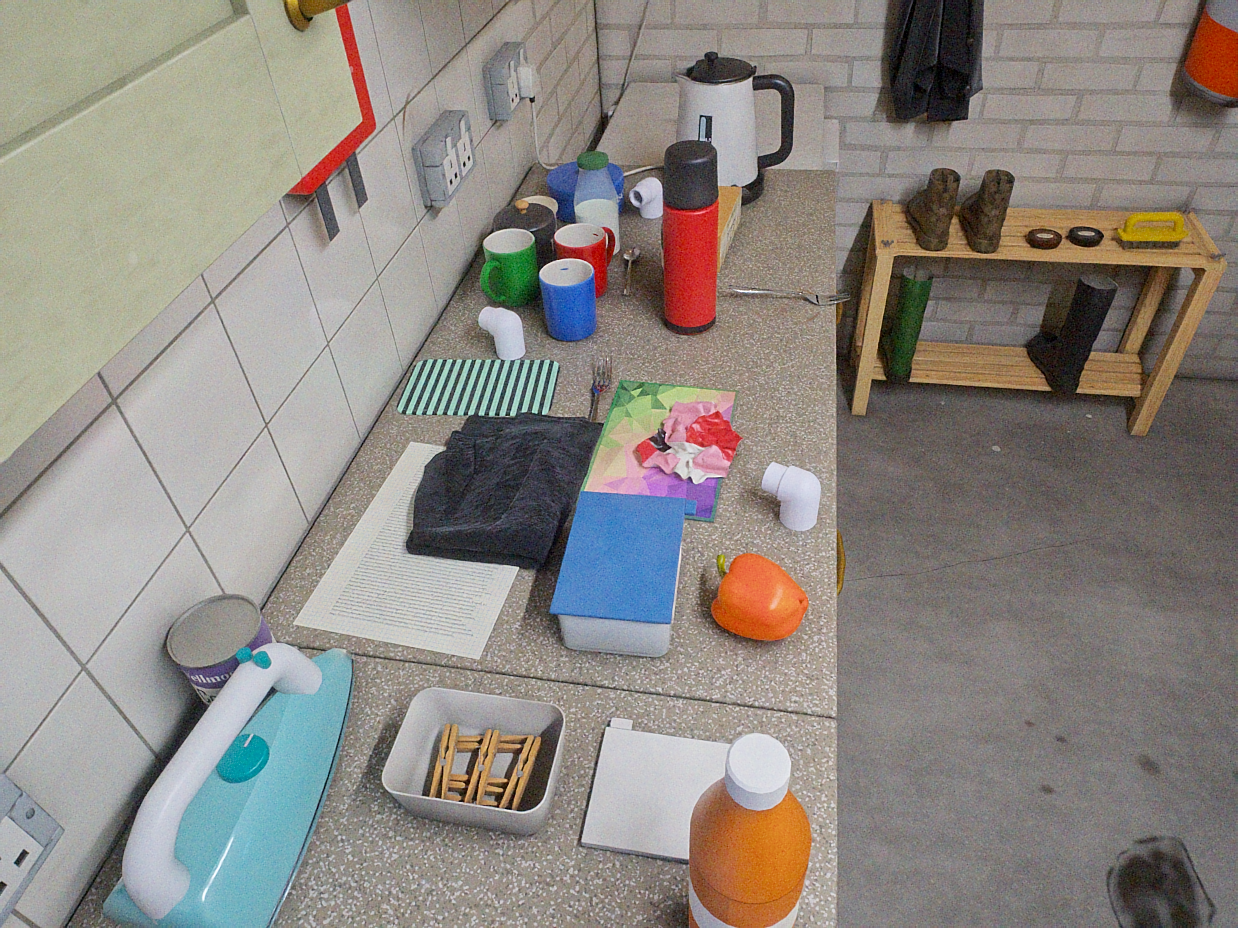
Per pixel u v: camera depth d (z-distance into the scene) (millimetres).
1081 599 1981
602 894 681
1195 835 1574
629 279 1372
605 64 2260
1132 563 2051
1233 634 1890
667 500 910
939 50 2013
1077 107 2123
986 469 2316
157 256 305
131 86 287
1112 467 2296
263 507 908
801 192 1584
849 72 2165
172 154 308
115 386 689
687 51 2200
